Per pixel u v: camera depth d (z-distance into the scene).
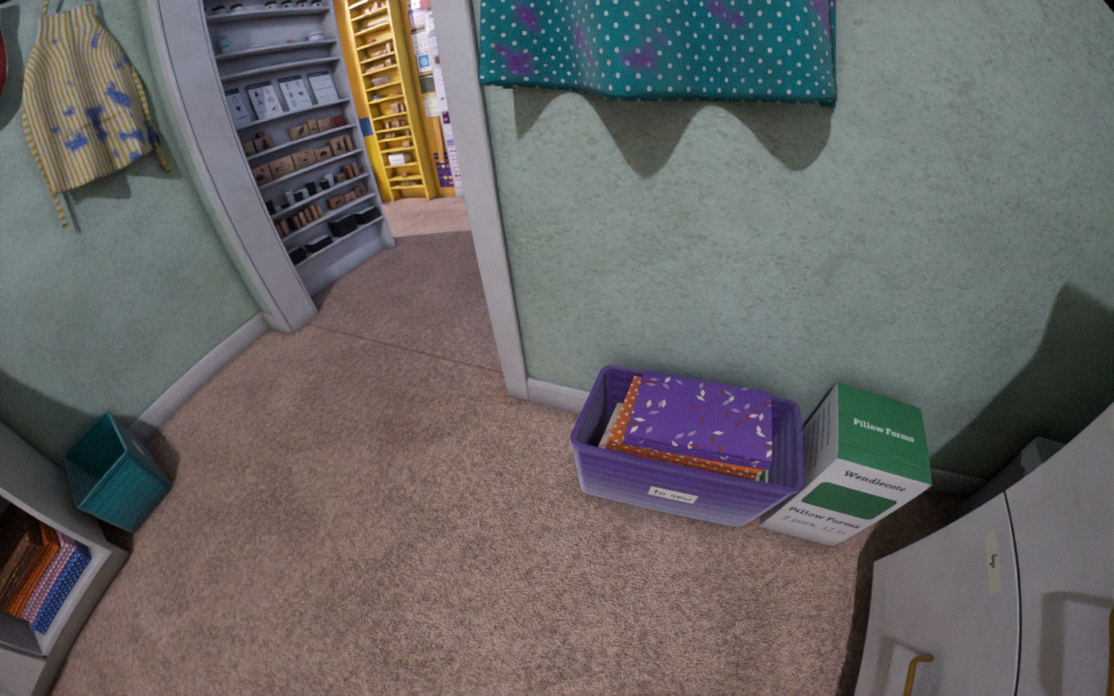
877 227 0.354
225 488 0.746
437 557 0.638
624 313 0.636
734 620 0.500
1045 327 0.276
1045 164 0.158
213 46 0.601
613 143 0.426
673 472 0.531
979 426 0.447
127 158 0.550
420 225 1.945
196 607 0.498
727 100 0.320
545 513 0.702
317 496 0.740
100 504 0.516
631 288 0.592
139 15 0.318
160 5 0.305
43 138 0.292
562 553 0.636
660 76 0.294
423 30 1.453
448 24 0.337
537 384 0.868
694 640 0.485
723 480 0.503
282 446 0.850
